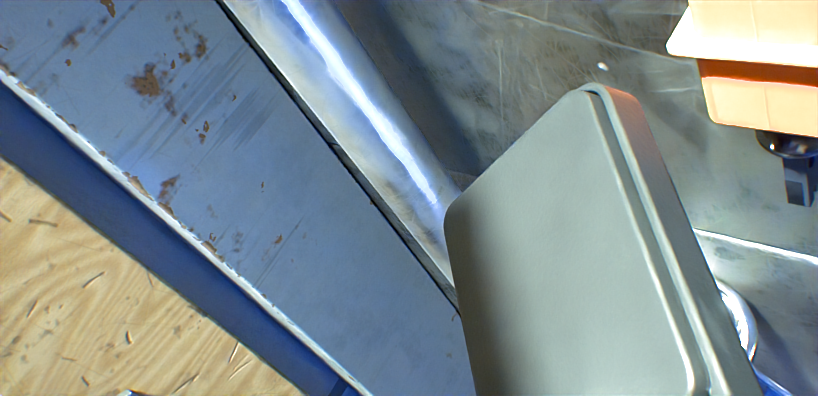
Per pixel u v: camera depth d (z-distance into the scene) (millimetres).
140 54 294
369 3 255
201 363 357
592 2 198
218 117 326
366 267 419
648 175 79
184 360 350
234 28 323
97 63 283
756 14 135
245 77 332
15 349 291
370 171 273
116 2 283
